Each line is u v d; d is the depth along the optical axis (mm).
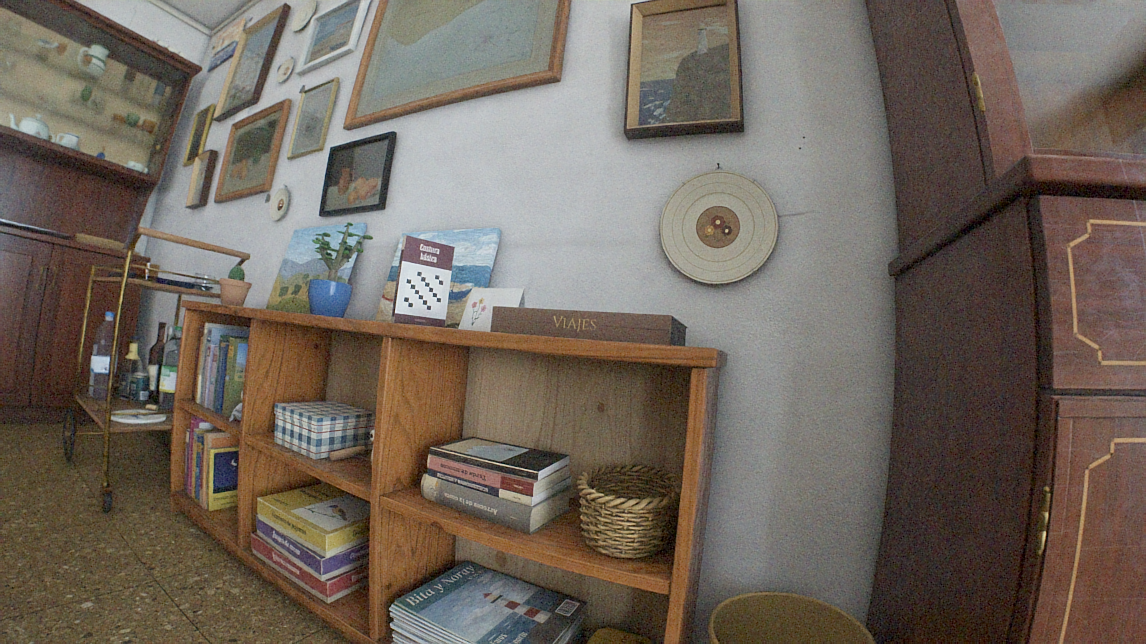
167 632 521
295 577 716
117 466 1087
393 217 1078
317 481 998
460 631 572
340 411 867
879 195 678
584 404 786
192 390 1029
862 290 668
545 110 957
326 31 1411
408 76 1154
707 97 809
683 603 457
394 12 1247
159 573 668
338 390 1027
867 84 710
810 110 744
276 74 1537
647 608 679
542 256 894
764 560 648
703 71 818
